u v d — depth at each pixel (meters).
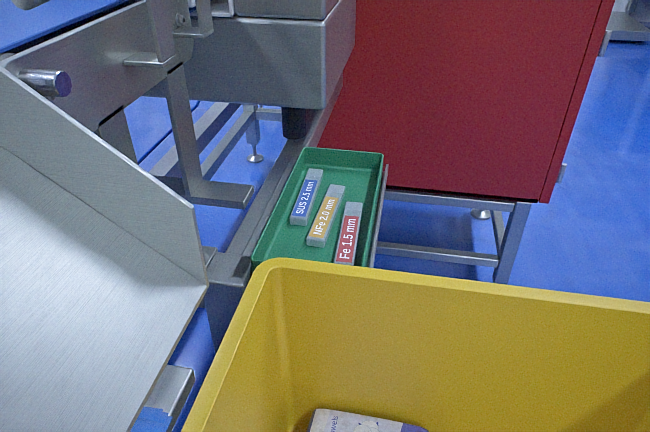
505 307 0.326
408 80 0.848
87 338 0.200
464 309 0.334
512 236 0.995
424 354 0.366
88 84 0.328
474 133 0.882
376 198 0.485
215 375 0.268
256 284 0.328
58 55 0.298
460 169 0.929
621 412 0.361
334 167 0.573
